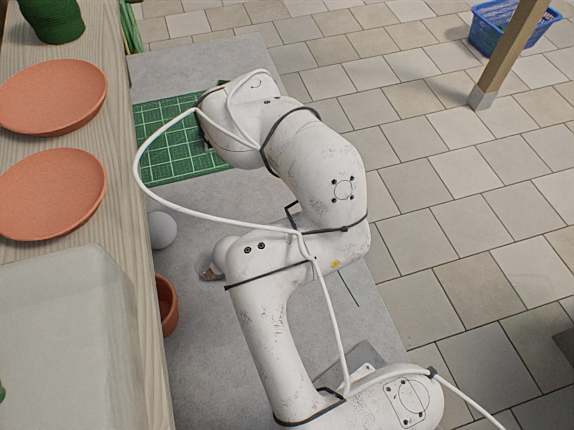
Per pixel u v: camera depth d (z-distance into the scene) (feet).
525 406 4.723
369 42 8.744
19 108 1.717
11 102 1.731
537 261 5.785
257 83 1.736
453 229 6.082
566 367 4.967
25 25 2.098
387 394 1.294
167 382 1.157
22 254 1.347
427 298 5.472
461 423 4.624
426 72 8.174
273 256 1.296
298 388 1.226
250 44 3.948
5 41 2.019
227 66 3.756
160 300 2.442
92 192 1.467
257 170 3.053
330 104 7.634
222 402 2.154
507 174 6.683
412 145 7.045
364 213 1.326
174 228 2.570
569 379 4.889
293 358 1.263
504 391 4.816
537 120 7.399
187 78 3.659
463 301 5.445
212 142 1.617
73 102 1.738
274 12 9.403
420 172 6.706
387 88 7.897
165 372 1.164
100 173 1.472
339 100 7.702
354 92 7.833
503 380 4.885
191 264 2.611
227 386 2.198
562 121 7.385
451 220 6.172
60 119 1.680
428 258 5.809
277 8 9.498
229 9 9.470
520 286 5.569
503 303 5.429
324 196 1.221
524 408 4.711
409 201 6.375
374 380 1.252
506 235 6.023
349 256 1.384
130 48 5.444
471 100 7.527
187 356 2.287
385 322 2.397
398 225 6.123
